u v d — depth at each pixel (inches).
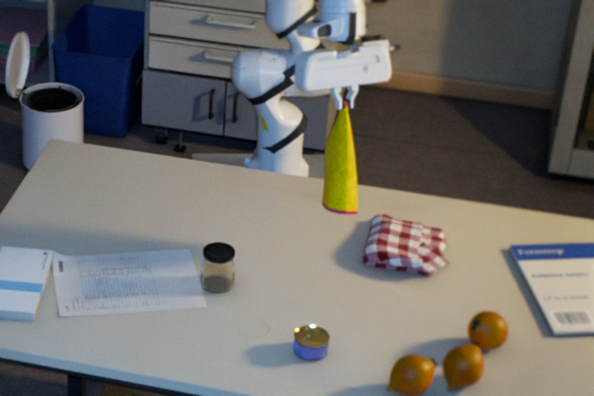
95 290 114.61
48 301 113.36
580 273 116.24
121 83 188.21
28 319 111.15
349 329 110.58
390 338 109.67
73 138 183.05
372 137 194.51
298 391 104.32
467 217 124.05
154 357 107.52
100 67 187.64
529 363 107.23
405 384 102.42
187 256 118.72
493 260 118.58
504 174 186.61
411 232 119.67
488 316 107.07
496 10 196.57
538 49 197.87
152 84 185.77
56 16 194.64
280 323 111.16
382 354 108.01
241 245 120.18
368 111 200.65
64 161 131.52
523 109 201.46
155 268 117.24
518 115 199.98
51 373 151.81
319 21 109.35
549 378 105.77
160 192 127.13
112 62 186.65
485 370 106.50
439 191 182.98
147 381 106.04
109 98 190.16
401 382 102.52
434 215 124.28
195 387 105.05
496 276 116.66
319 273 116.84
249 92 133.34
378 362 107.20
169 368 106.44
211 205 125.39
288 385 104.88
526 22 196.29
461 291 114.88
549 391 104.52
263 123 135.33
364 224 123.01
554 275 115.98
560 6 193.77
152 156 132.39
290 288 115.06
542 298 113.32
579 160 180.91
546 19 195.28
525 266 117.02
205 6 178.32
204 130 187.27
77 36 198.31
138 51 189.48
